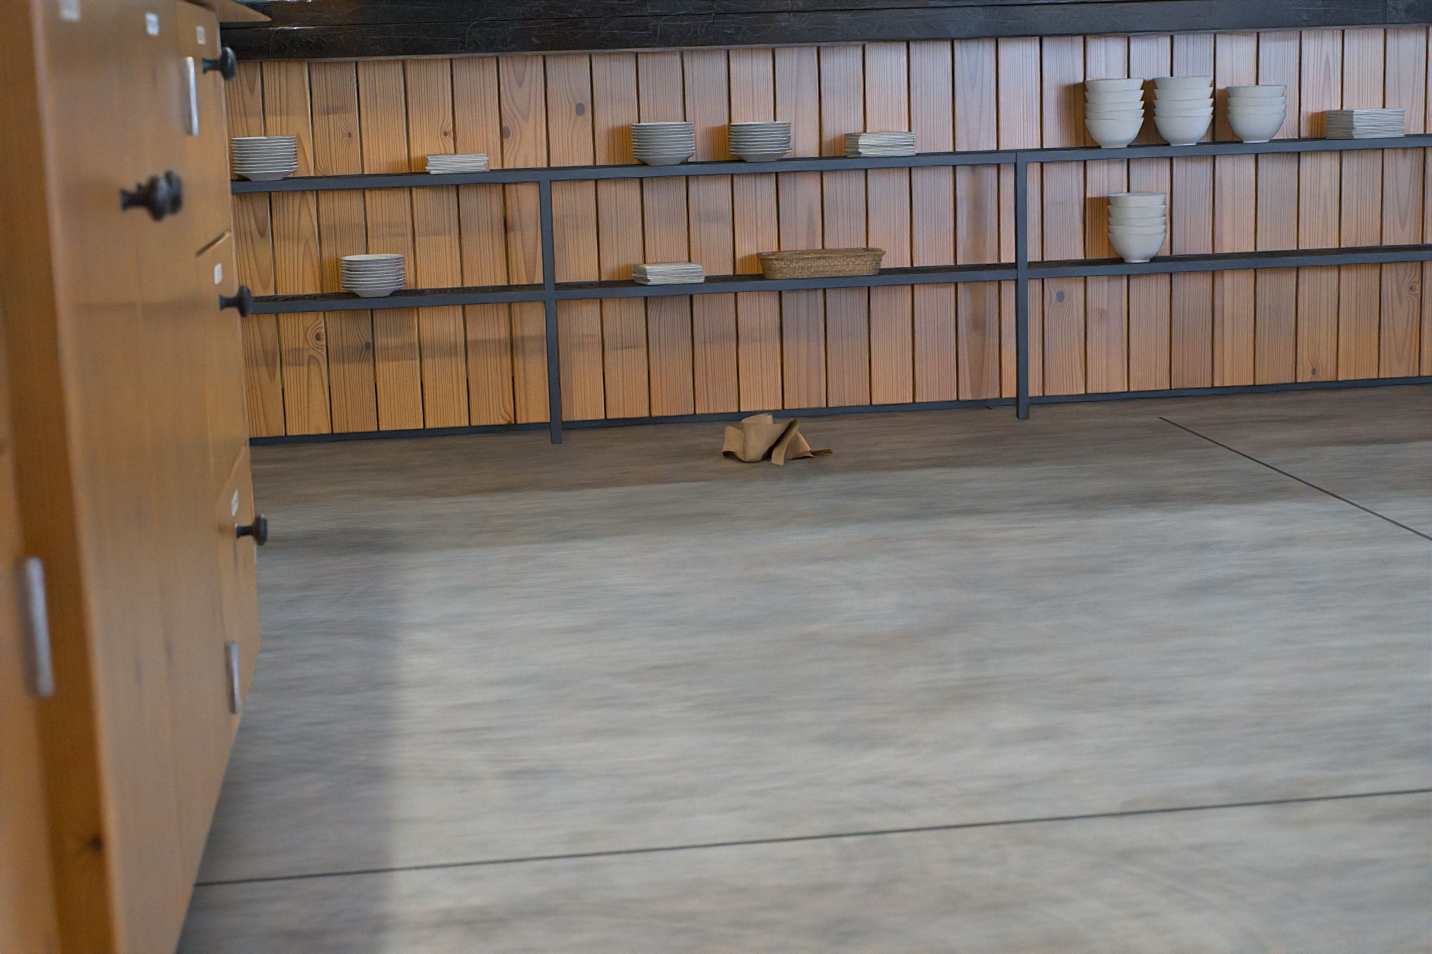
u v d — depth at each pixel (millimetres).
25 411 1139
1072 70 4756
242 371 2996
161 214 1594
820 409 4838
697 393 4768
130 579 1534
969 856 2108
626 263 4701
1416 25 4733
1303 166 4860
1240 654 2790
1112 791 2282
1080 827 2178
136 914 1473
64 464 1147
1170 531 3531
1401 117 4719
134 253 1656
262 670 2870
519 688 2744
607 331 4721
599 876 2088
